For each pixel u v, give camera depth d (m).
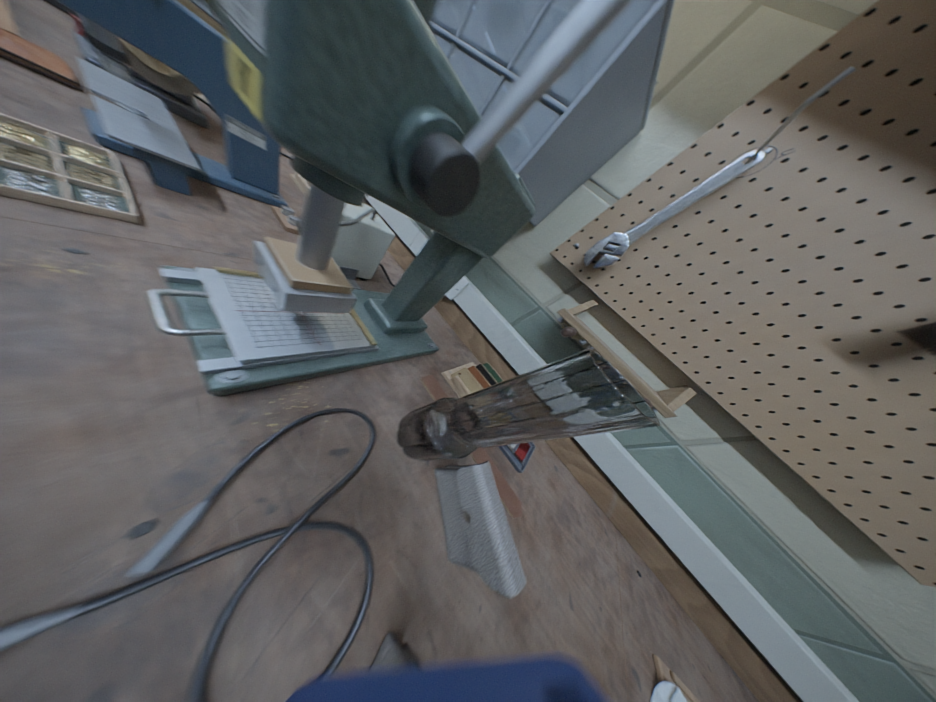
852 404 0.237
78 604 0.112
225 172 0.402
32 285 0.175
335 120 0.098
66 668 0.102
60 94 0.314
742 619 0.342
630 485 0.395
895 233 0.201
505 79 0.259
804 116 0.213
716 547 0.365
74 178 0.238
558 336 0.438
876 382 0.225
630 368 0.348
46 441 0.136
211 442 0.178
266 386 0.224
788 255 0.238
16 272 0.175
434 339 0.498
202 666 0.118
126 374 0.175
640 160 0.304
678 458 0.366
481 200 0.180
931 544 0.230
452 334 0.570
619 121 0.264
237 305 0.223
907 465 0.227
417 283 0.302
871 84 0.191
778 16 0.219
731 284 0.268
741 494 0.329
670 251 0.293
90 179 0.254
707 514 0.361
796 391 0.259
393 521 0.219
